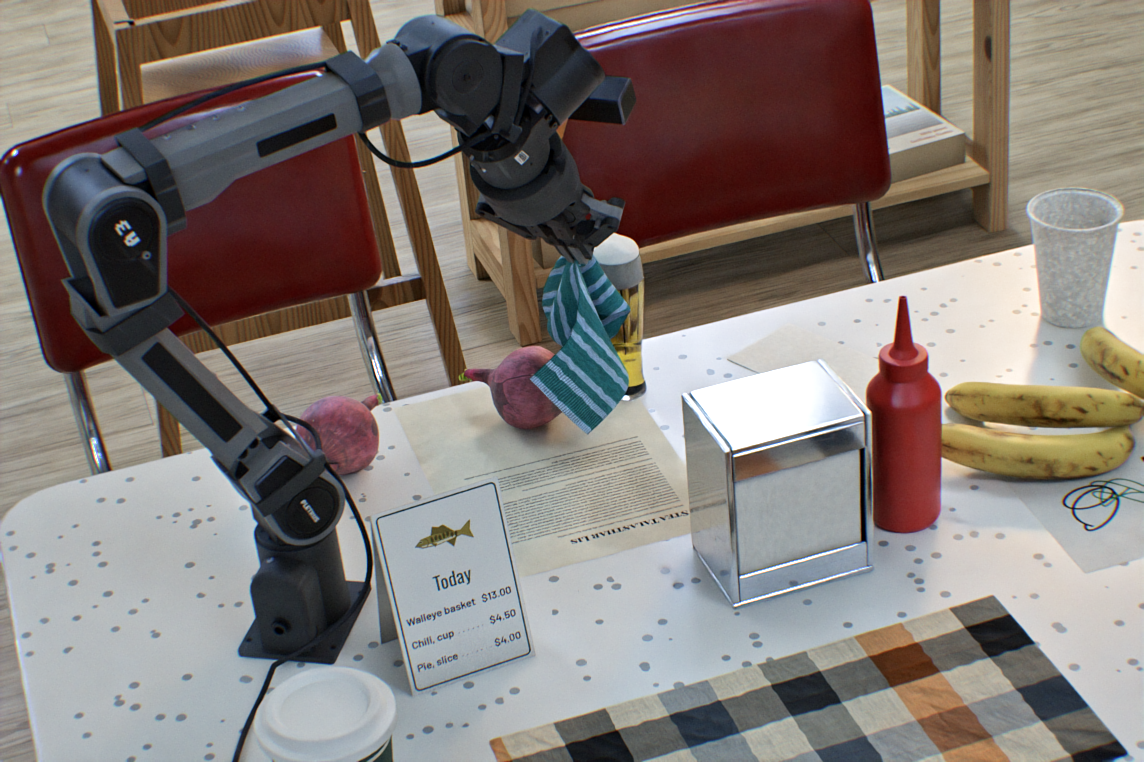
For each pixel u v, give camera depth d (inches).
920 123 145.07
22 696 110.59
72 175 56.25
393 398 98.15
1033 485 68.76
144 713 62.52
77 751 61.23
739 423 62.59
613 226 65.75
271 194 93.10
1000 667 61.06
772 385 64.24
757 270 143.69
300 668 63.80
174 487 72.91
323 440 70.89
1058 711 59.19
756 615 64.22
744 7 95.44
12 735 107.87
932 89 150.34
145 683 63.74
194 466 73.96
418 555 61.22
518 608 62.84
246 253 93.37
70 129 90.16
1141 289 79.02
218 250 92.86
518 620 62.93
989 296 79.48
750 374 76.12
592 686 62.00
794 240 146.93
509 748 59.89
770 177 97.62
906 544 66.64
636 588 65.88
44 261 90.01
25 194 89.00
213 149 56.57
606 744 59.69
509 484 71.37
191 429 60.14
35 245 89.70
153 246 55.91
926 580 64.97
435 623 61.94
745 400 63.64
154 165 55.66
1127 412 68.76
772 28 95.73
